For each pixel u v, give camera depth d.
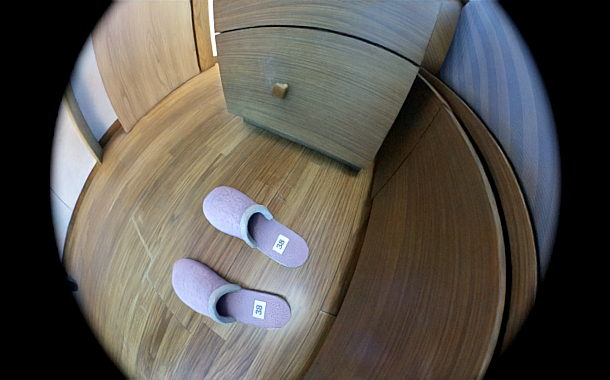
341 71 0.196
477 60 0.050
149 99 0.497
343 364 0.082
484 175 0.052
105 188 0.225
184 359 0.091
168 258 0.216
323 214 0.332
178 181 0.325
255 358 0.147
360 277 0.187
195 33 0.572
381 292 0.119
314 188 0.366
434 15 0.060
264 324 0.181
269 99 0.299
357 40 0.147
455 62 0.098
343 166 0.416
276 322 0.186
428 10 0.060
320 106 0.262
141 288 0.145
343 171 0.406
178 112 0.514
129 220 0.220
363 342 0.088
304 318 0.210
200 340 0.139
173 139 0.411
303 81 0.237
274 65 0.232
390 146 0.314
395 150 0.270
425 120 0.162
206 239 0.263
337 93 0.228
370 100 0.209
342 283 0.253
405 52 0.126
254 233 0.273
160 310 0.140
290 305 0.222
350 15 0.121
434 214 0.097
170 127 0.450
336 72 0.200
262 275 0.247
